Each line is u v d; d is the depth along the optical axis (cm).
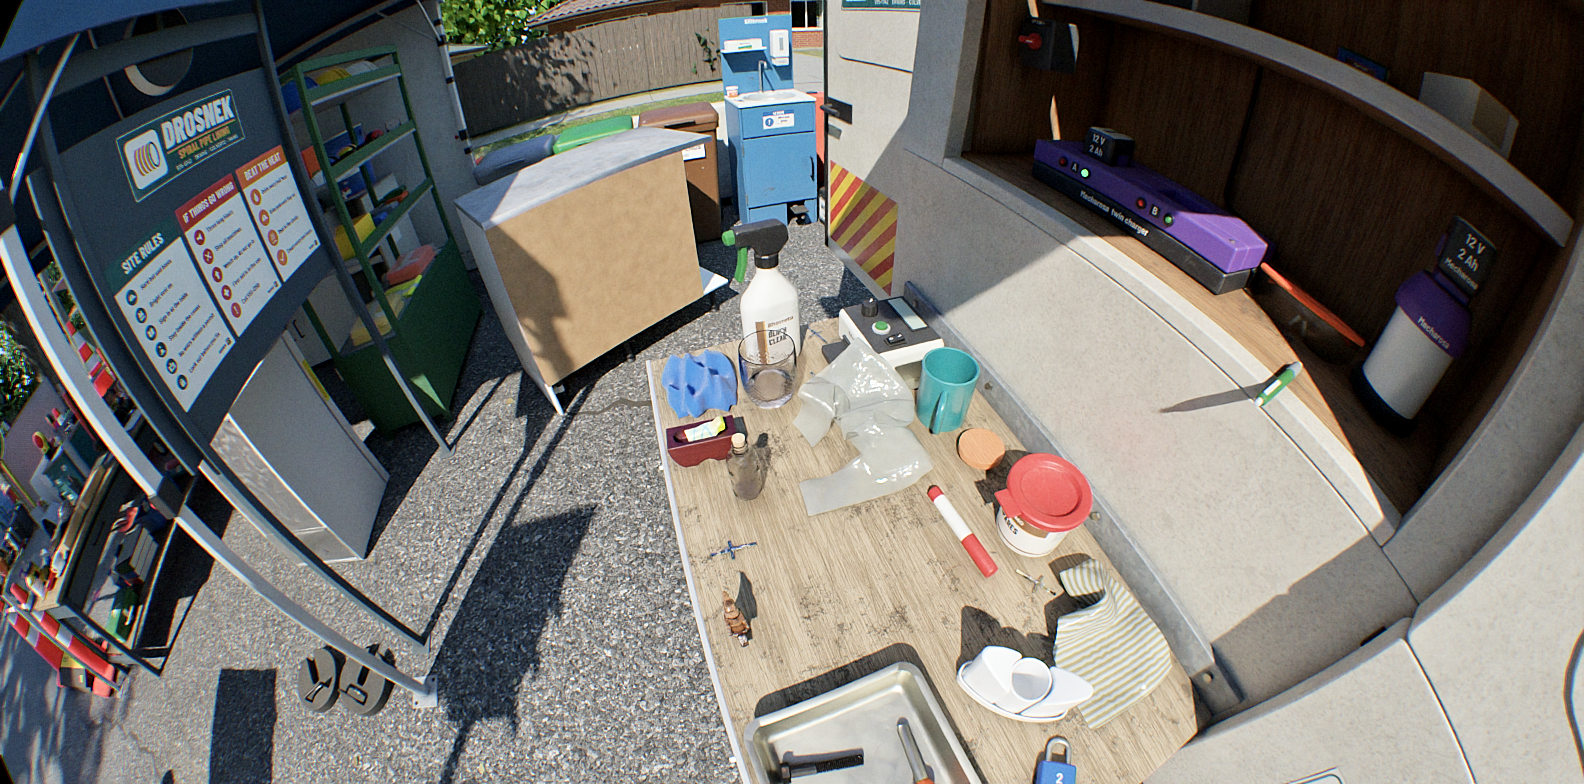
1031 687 41.7
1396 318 23.6
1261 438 31.5
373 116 199.0
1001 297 65.8
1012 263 61.3
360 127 186.4
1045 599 50.2
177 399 44.1
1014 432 68.8
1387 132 24.9
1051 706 36.1
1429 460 22.1
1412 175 23.6
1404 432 23.9
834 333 87.1
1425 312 19.3
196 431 48.1
